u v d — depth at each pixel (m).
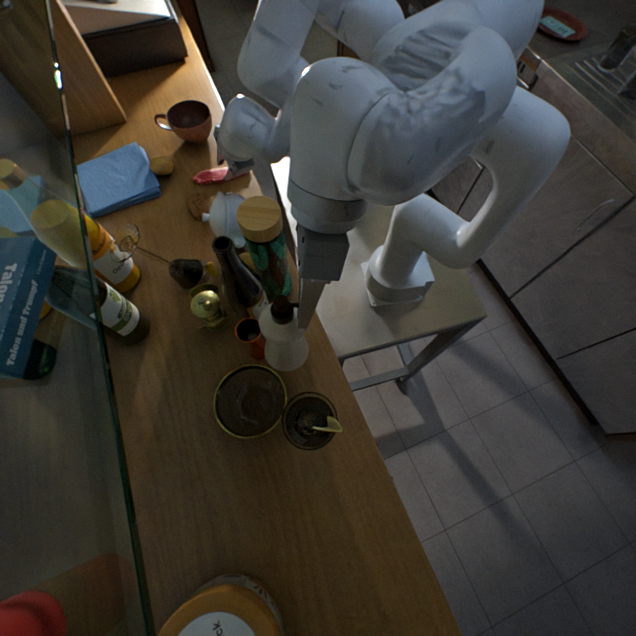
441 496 1.336
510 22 0.276
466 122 0.222
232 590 0.434
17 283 0.280
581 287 1.198
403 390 1.505
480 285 1.729
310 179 0.257
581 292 1.205
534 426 1.449
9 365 0.266
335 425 0.422
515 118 0.347
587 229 1.102
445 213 0.538
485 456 1.398
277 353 0.486
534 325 1.477
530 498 1.337
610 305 1.122
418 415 1.462
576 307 1.246
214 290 0.626
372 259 0.746
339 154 0.227
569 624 1.179
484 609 1.193
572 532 1.292
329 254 0.294
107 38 0.887
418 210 0.546
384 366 1.549
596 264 1.116
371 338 0.750
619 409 1.232
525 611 1.192
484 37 0.229
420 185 0.230
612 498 1.341
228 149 0.601
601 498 1.340
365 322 0.766
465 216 1.646
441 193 1.758
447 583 1.222
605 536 1.288
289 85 0.511
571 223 1.146
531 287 1.415
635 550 1.271
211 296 0.586
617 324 1.123
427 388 1.510
